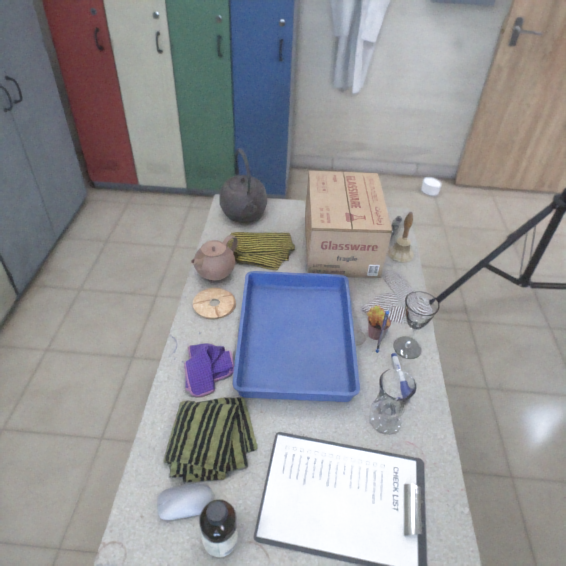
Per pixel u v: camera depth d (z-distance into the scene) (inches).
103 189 126.09
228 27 96.59
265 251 58.92
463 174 130.54
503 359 89.29
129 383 82.86
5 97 85.35
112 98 108.66
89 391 81.44
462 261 109.48
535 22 104.53
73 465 72.03
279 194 122.22
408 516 36.66
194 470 38.22
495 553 65.05
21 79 89.60
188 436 39.90
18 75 88.60
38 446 74.03
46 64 97.53
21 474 70.79
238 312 52.08
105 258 106.28
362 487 38.44
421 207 124.78
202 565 34.18
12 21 85.62
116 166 120.59
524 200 128.76
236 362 44.80
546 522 68.22
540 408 81.86
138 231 113.66
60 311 94.43
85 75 105.60
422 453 40.91
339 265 55.49
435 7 108.00
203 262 52.89
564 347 91.88
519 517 68.60
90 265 104.45
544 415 80.89
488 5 103.99
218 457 38.81
